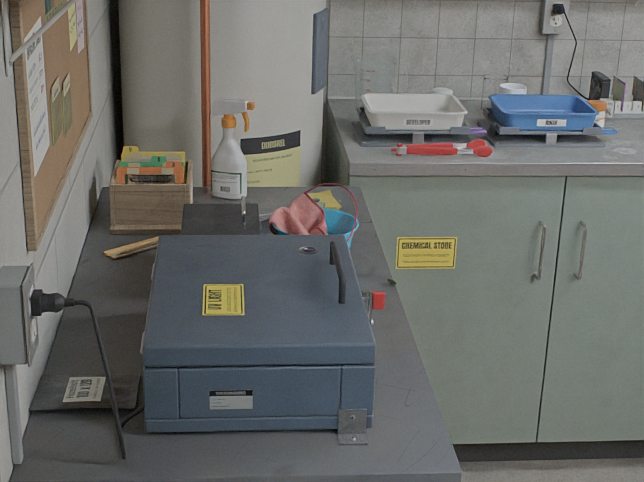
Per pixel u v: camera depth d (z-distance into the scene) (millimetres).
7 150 1450
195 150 2675
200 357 1510
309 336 1538
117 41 2953
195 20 2560
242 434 1567
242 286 1690
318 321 1584
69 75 1932
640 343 2912
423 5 3138
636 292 2855
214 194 2500
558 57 3227
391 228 2733
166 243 1847
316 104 2801
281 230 1992
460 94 3243
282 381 1534
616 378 2945
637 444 3117
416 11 3143
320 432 1577
